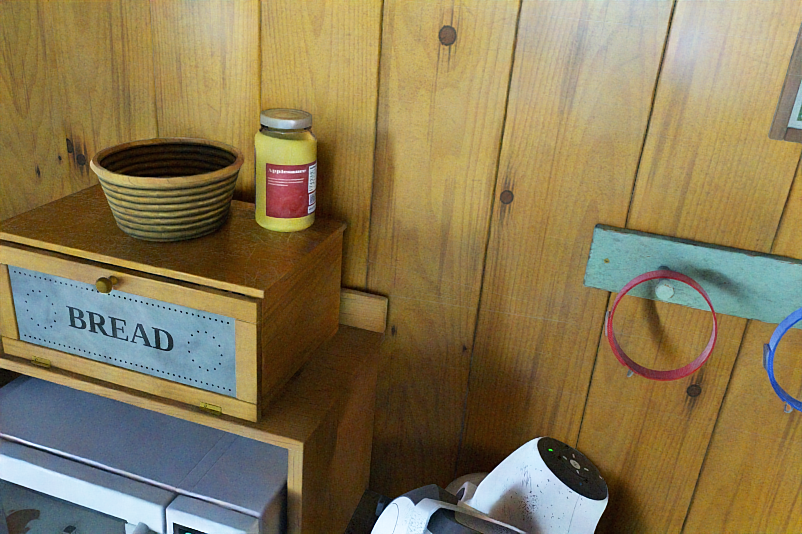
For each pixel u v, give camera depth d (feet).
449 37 3.097
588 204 3.185
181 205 2.888
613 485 3.695
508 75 3.086
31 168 4.098
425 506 1.617
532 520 1.855
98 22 3.604
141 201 2.837
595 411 3.565
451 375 3.747
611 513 3.764
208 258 2.880
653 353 3.355
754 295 3.049
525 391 3.646
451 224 3.425
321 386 3.178
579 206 3.201
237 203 3.494
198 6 3.404
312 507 3.160
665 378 3.112
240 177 3.689
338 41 3.257
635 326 3.332
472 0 3.011
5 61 3.871
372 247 3.605
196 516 2.818
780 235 2.985
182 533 2.860
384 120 3.331
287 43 3.336
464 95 3.172
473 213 3.369
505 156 3.219
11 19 3.758
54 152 4.002
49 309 3.025
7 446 3.100
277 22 3.312
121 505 2.917
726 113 2.874
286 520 3.139
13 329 3.123
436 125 3.263
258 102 3.502
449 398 3.806
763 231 3.000
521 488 1.889
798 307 3.012
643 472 3.612
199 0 3.391
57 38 3.714
